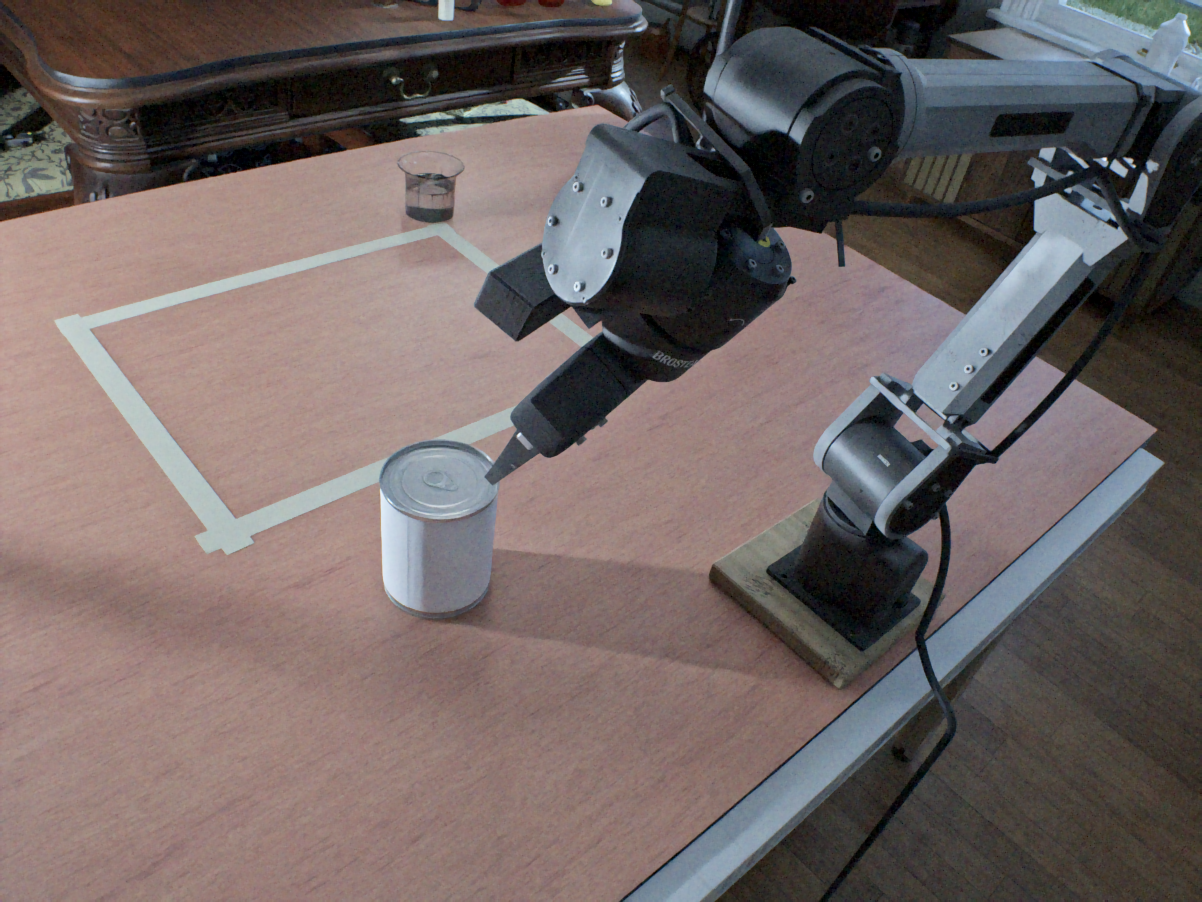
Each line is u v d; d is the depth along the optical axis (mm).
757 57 389
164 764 558
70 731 563
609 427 876
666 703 653
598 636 689
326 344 905
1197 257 2701
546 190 1234
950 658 728
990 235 3107
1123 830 1437
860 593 698
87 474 727
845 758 644
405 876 532
